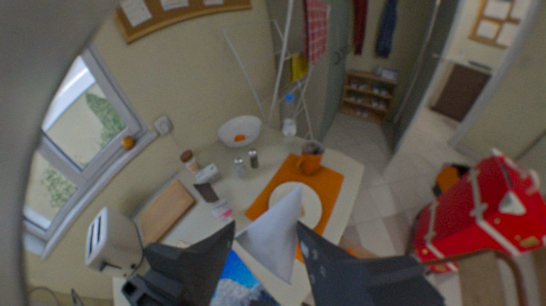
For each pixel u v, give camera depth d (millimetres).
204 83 687
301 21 548
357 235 652
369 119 1156
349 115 1409
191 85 648
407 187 565
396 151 745
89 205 533
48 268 398
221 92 784
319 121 970
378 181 762
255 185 469
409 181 572
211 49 606
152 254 56
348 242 398
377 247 524
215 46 609
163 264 54
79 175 514
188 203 511
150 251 56
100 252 287
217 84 740
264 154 553
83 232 543
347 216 269
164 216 513
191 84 646
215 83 728
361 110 1310
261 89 988
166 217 505
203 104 748
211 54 622
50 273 410
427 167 486
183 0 379
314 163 352
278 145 555
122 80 433
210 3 447
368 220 659
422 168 521
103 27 276
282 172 453
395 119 927
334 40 553
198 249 74
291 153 492
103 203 588
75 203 549
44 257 362
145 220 540
